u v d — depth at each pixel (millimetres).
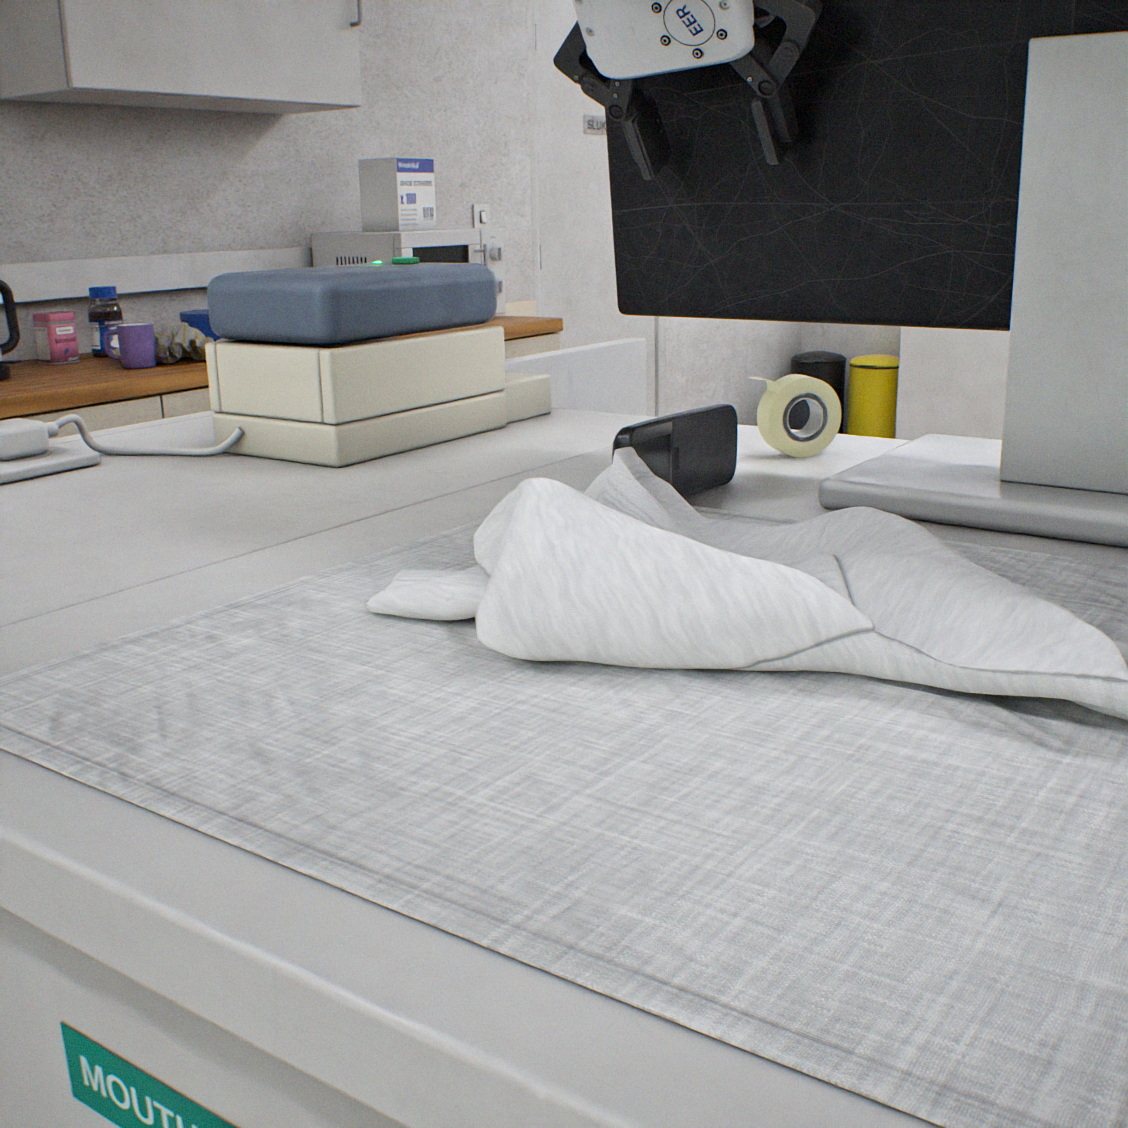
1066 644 413
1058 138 629
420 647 494
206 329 3116
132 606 557
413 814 357
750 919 300
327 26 3207
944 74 663
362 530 683
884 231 712
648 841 339
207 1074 358
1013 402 674
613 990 274
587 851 334
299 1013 288
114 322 2974
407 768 386
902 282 716
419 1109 271
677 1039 259
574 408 1549
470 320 943
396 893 315
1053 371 658
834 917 300
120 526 703
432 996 275
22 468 832
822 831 342
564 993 276
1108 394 645
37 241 2966
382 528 687
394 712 430
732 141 746
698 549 467
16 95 2769
